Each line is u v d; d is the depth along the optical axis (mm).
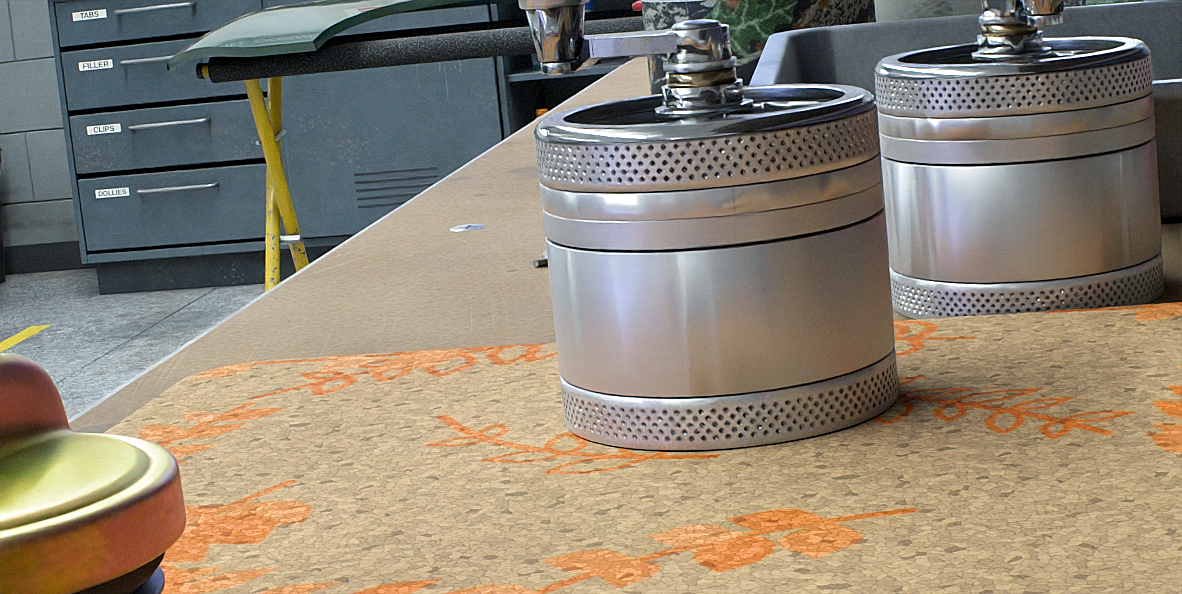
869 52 841
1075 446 355
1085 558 299
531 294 561
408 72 5697
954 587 293
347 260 646
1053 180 458
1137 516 315
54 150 6503
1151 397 381
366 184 5777
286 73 3791
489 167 834
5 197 6561
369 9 3771
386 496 369
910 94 470
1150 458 344
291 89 5760
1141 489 328
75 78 5876
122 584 239
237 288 5913
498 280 586
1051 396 390
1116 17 828
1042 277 462
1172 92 548
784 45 784
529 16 403
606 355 383
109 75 5858
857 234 381
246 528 357
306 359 490
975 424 376
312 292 597
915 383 410
